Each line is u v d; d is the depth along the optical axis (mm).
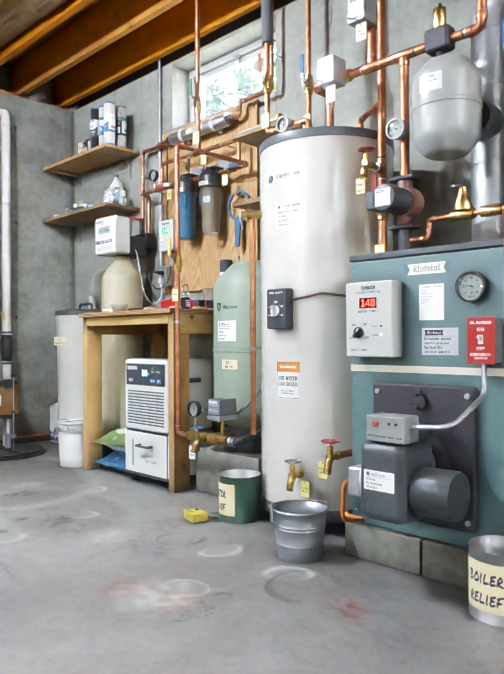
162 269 3585
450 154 1855
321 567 1858
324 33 2835
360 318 1879
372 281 1855
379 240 2161
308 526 1885
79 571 1835
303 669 1284
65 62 3764
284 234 2239
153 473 2889
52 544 2080
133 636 1431
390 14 2617
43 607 1589
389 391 1859
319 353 2179
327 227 2175
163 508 2518
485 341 1624
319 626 1476
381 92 2165
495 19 1988
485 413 1674
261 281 2391
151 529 2239
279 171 2255
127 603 1610
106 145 3689
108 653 1354
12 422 4093
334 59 2069
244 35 3275
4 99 4066
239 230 3153
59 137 4335
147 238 3668
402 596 1646
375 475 1638
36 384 4209
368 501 1654
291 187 2220
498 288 1649
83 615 1541
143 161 3750
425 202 2507
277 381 2265
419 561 1791
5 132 3910
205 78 3647
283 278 2242
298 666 1296
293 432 2216
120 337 3505
